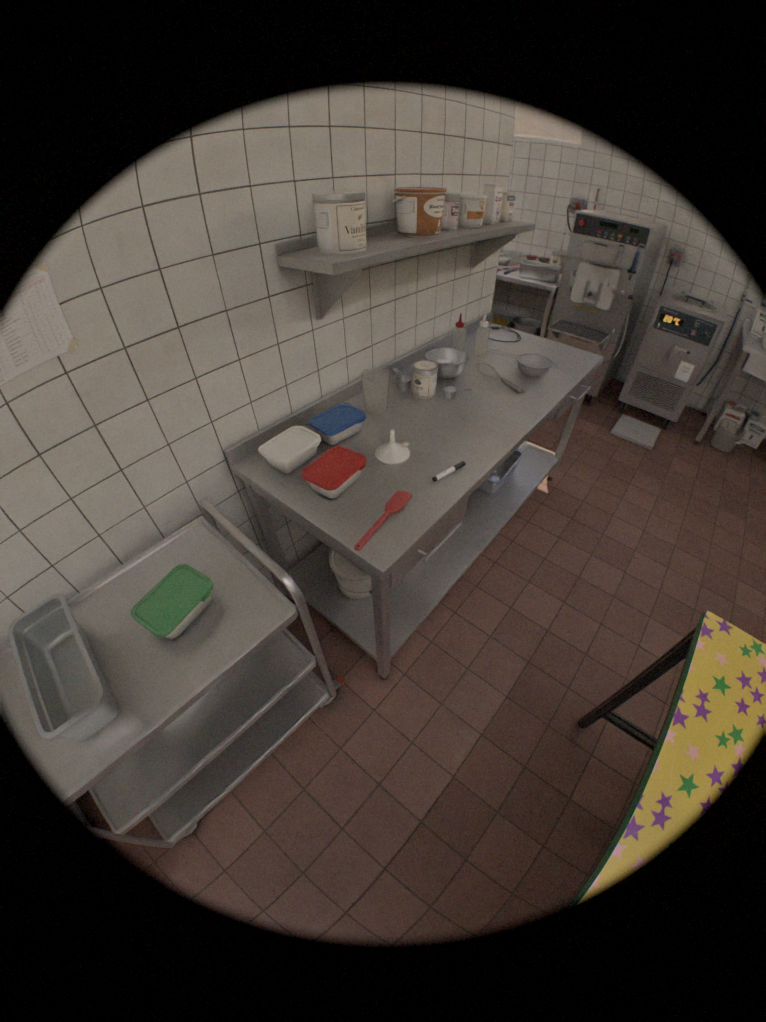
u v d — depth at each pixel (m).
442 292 1.728
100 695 0.678
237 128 0.755
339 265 0.950
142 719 0.758
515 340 2.015
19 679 0.793
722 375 2.877
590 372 1.794
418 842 1.203
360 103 0.934
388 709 1.536
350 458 1.175
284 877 1.117
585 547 2.121
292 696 1.406
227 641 0.893
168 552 1.085
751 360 2.235
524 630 1.775
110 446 0.943
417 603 1.660
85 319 0.757
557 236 3.165
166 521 1.189
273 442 1.239
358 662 1.678
